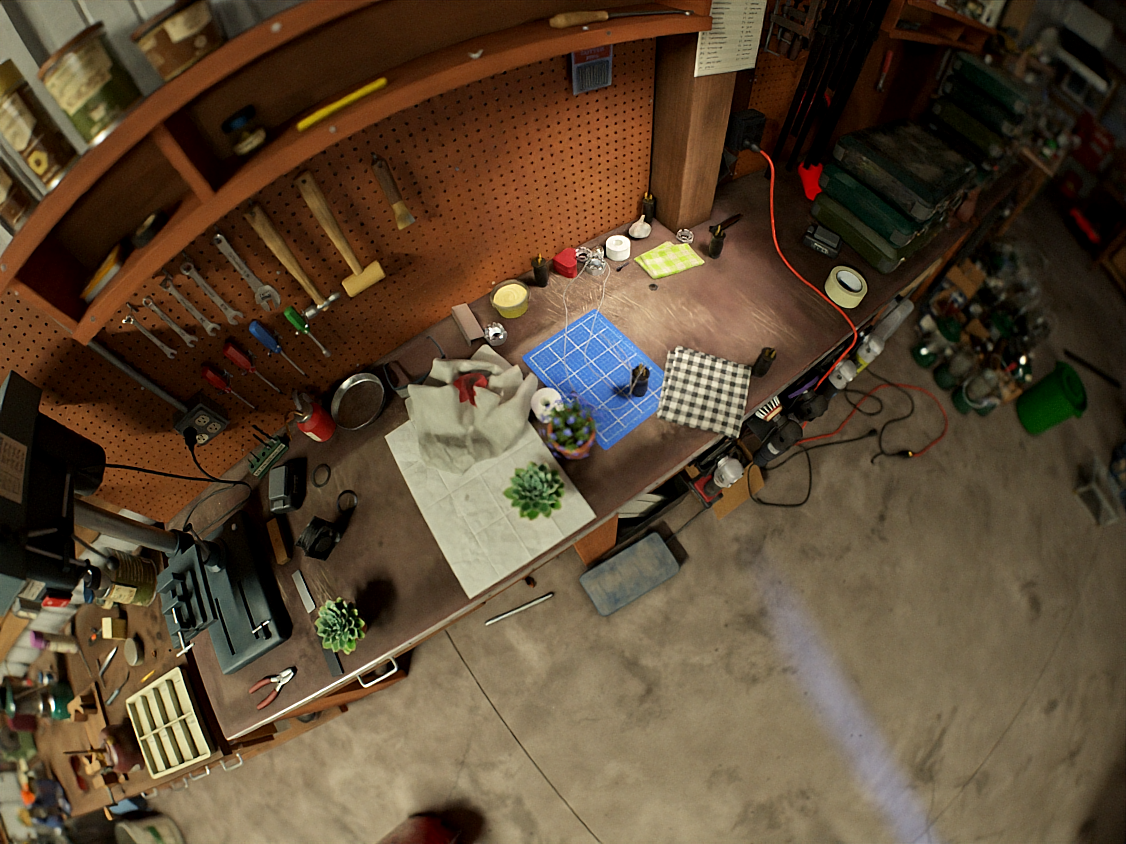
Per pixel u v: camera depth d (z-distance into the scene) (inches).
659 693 57.23
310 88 17.04
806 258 43.00
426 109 23.37
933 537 62.92
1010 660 50.10
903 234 35.19
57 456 14.71
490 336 39.81
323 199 22.91
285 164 16.14
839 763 48.77
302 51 14.82
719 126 33.84
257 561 31.10
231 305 24.86
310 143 16.17
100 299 12.96
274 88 15.56
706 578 64.21
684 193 39.79
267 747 47.31
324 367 36.04
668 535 67.45
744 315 39.87
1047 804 31.82
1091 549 55.00
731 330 39.19
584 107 30.16
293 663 28.16
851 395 75.75
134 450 25.38
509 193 33.90
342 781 50.58
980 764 42.32
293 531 33.06
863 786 46.04
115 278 13.48
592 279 42.49
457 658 60.64
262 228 21.28
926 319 76.89
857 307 40.02
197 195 15.28
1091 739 34.93
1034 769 37.56
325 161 21.98
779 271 42.22
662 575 61.95
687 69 27.49
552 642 61.42
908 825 40.39
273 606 29.55
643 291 41.53
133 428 24.13
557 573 65.89
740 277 41.94
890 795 44.16
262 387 32.45
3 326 10.04
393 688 58.42
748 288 41.29
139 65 9.44
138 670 26.51
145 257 13.69
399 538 32.67
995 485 65.32
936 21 33.74
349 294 29.64
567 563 66.48
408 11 16.40
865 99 47.33
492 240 37.22
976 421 71.54
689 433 35.17
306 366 34.45
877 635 57.28
